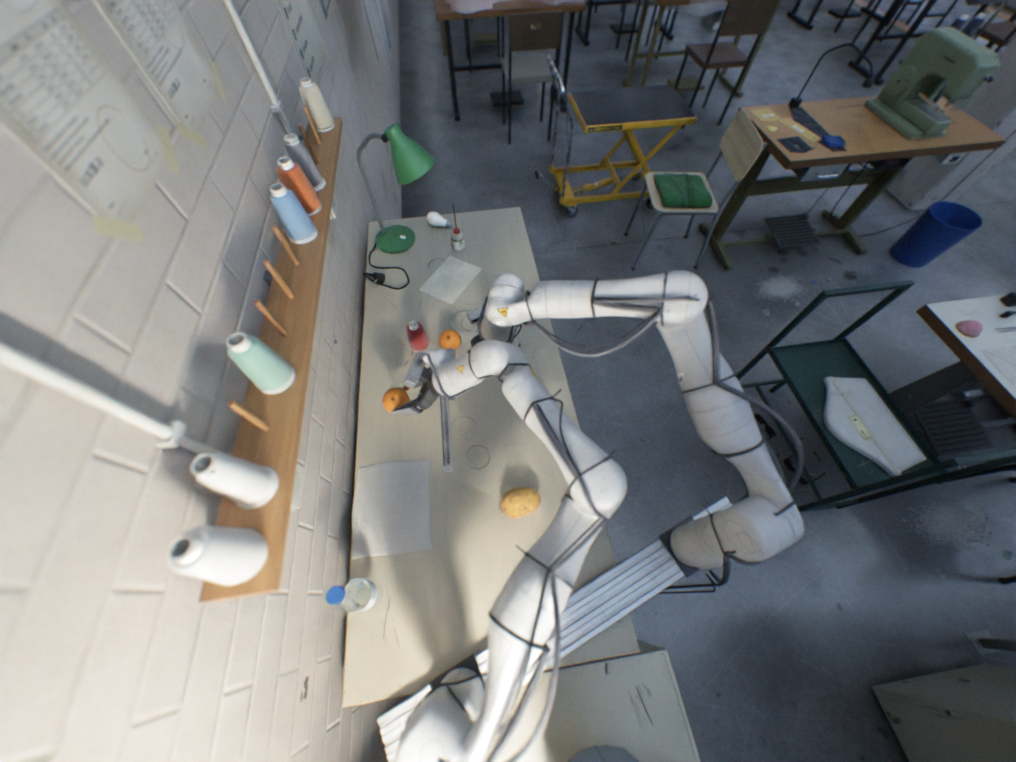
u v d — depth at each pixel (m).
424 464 1.031
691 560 0.826
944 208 2.394
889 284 1.332
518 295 0.722
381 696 0.782
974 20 1.834
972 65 1.680
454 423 1.094
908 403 1.546
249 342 0.549
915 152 1.890
